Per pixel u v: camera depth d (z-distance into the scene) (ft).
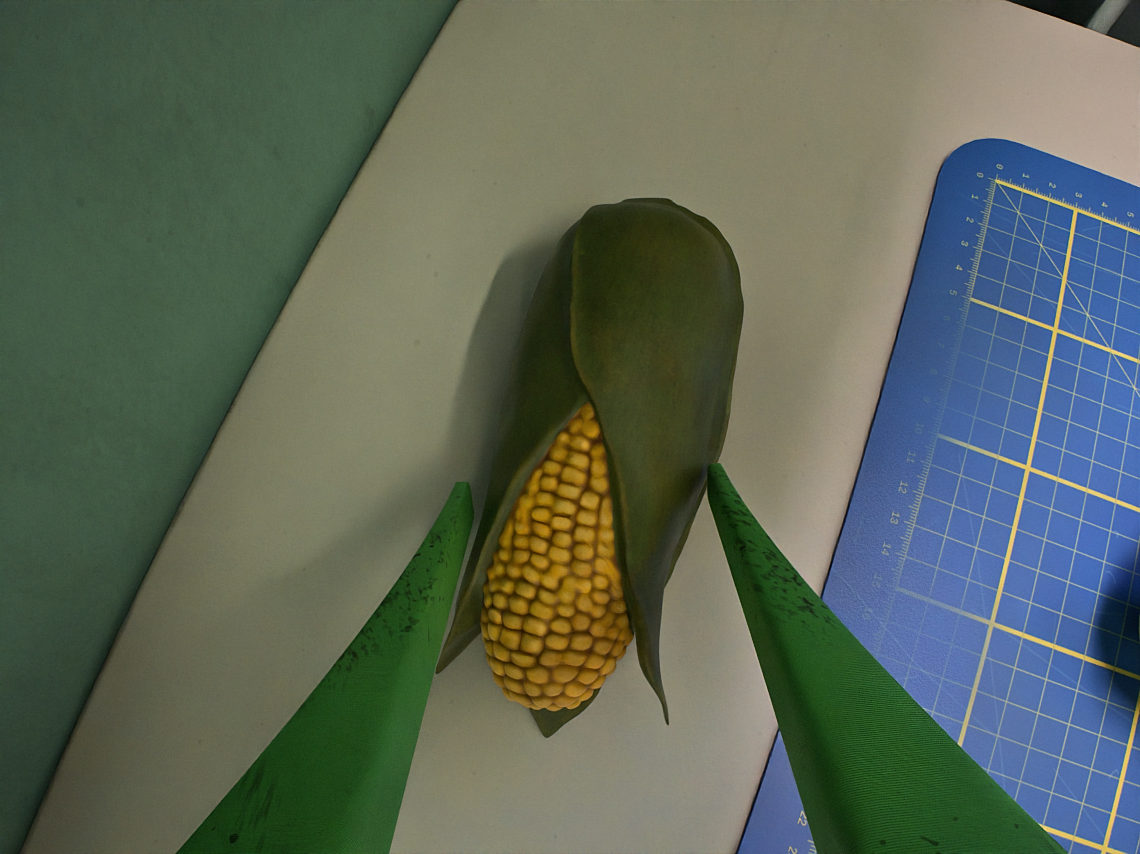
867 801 0.284
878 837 0.267
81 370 0.582
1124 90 0.856
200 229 0.662
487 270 0.821
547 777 0.667
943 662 0.670
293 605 0.724
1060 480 0.713
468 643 0.642
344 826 0.299
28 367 0.528
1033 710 0.652
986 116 0.851
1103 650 0.663
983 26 0.892
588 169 0.852
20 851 0.681
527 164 0.859
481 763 0.673
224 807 0.309
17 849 0.675
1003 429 0.731
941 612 0.683
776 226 0.819
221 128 0.638
